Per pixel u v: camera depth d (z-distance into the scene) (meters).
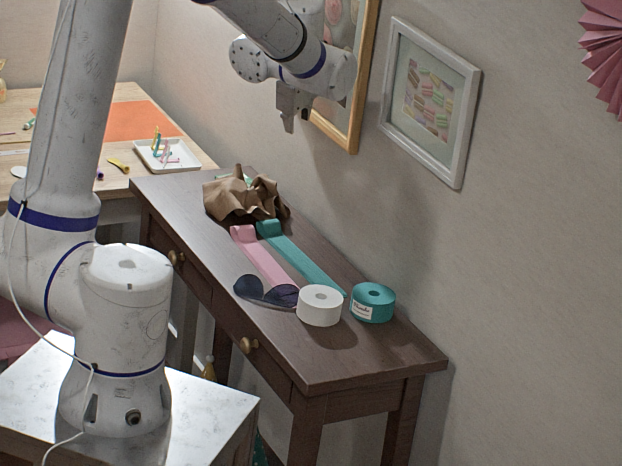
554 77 2.427
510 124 2.550
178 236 3.087
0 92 3.671
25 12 3.720
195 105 3.752
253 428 2.600
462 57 2.658
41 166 2.403
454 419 2.821
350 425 3.201
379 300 2.855
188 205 3.219
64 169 2.397
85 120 2.378
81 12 2.322
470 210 2.690
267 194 3.268
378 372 2.701
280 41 2.559
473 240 2.693
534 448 2.597
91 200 2.450
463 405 2.787
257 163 3.467
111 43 2.352
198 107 3.736
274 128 3.366
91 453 2.376
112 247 2.426
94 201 2.457
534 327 2.555
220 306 3.014
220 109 3.618
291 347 2.735
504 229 2.601
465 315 2.745
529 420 2.601
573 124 2.396
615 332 2.362
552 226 2.477
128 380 2.398
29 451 2.414
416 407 2.842
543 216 2.496
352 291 2.876
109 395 2.403
